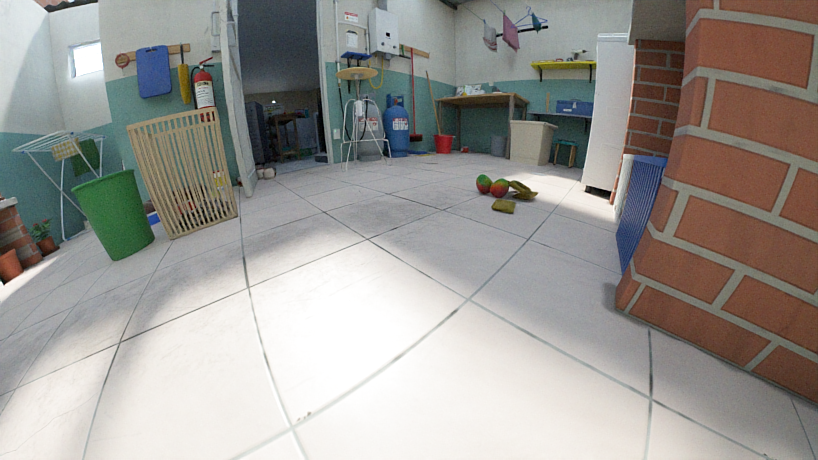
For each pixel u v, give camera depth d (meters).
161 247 0.523
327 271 0.409
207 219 0.713
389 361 0.235
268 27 2.261
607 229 0.538
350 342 0.261
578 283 0.332
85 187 0.293
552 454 0.118
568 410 0.151
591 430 0.125
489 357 0.230
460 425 0.162
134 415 0.108
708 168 0.113
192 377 0.179
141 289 0.317
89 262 0.410
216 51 1.007
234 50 0.874
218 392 0.172
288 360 0.229
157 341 0.211
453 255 0.449
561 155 2.196
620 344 0.202
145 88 0.740
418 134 2.674
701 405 0.087
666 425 0.094
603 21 1.153
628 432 0.108
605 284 0.317
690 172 0.133
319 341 0.260
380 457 0.138
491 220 0.616
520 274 0.375
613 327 0.230
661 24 0.273
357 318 0.300
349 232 0.570
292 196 0.978
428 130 2.882
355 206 0.770
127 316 0.237
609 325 0.235
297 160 3.248
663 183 0.187
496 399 0.181
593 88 1.592
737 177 0.086
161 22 0.629
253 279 0.381
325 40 1.542
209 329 0.255
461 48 2.554
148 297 0.297
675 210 0.160
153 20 0.582
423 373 0.219
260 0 1.579
